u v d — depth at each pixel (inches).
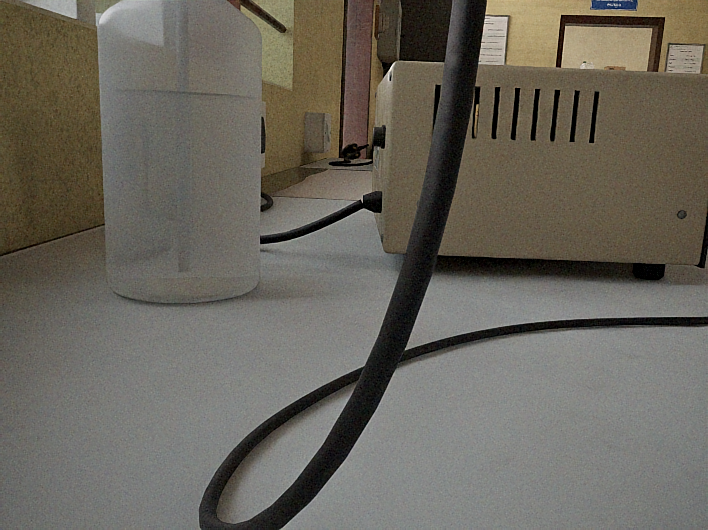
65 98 18.16
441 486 6.08
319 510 5.62
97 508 5.52
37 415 7.18
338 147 80.84
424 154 14.19
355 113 121.03
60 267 14.25
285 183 37.24
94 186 20.10
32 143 16.74
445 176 2.74
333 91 73.16
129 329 10.25
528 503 5.86
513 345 10.24
